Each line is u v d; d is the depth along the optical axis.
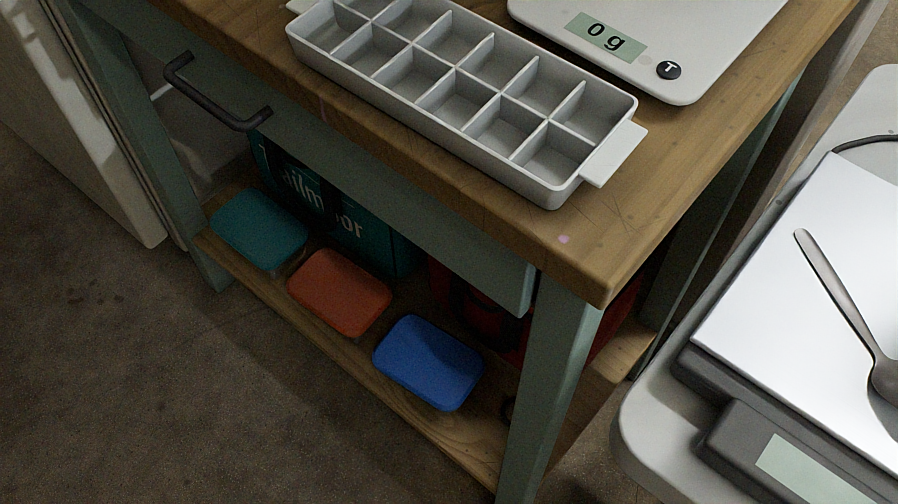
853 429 0.542
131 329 1.455
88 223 1.590
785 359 0.572
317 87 0.560
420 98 0.517
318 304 1.183
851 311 0.592
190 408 1.369
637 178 0.514
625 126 0.498
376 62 0.570
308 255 1.309
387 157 0.551
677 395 0.599
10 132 1.727
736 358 0.572
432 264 1.136
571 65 0.529
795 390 0.558
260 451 1.326
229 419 1.358
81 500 1.280
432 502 1.279
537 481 1.006
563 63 0.532
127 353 1.428
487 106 0.513
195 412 1.365
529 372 0.703
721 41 0.561
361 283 1.203
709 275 1.173
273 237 1.251
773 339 0.581
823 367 0.568
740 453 0.537
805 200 0.653
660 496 0.590
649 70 0.544
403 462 1.316
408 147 0.529
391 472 1.306
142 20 0.734
